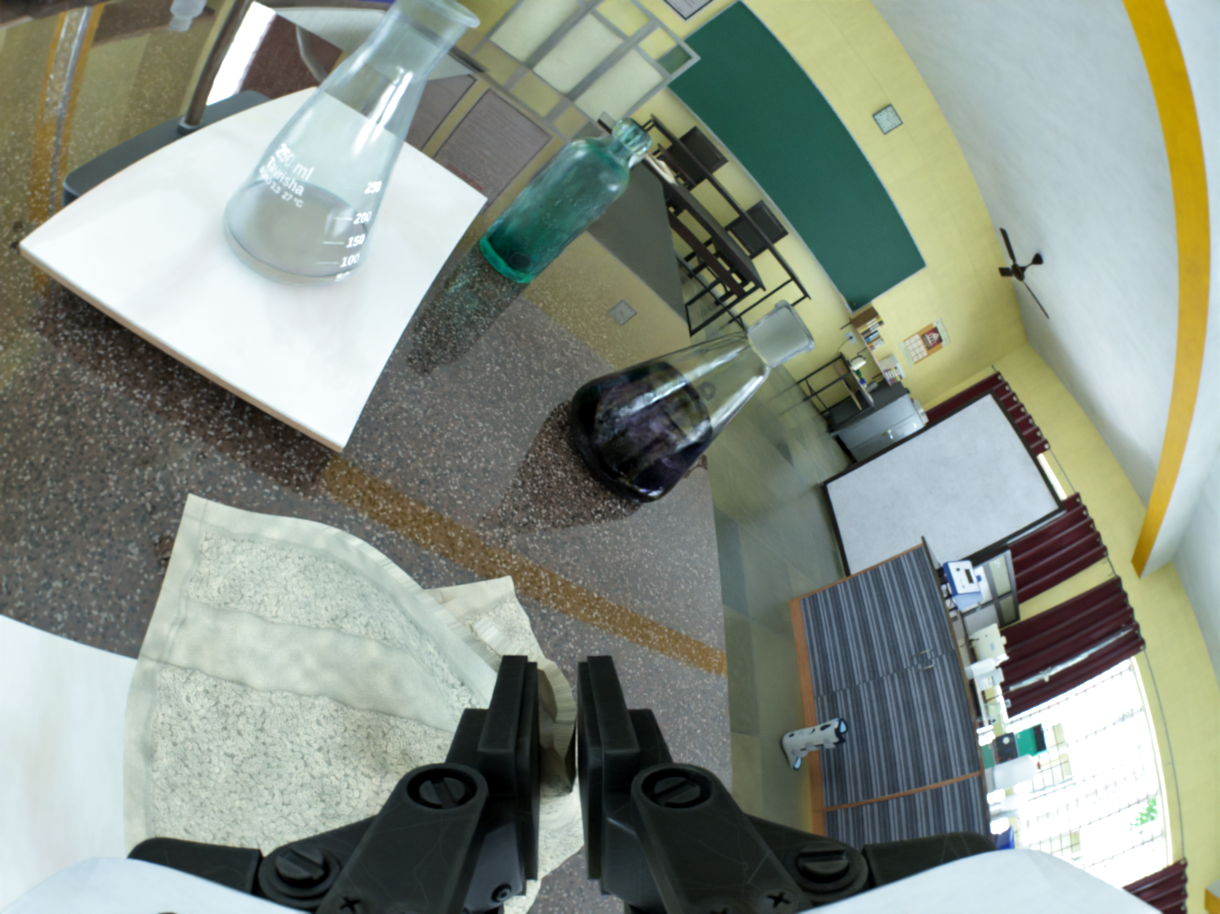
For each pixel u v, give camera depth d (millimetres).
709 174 3309
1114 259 1982
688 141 3843
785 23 2846
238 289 163
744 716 1889
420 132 398
